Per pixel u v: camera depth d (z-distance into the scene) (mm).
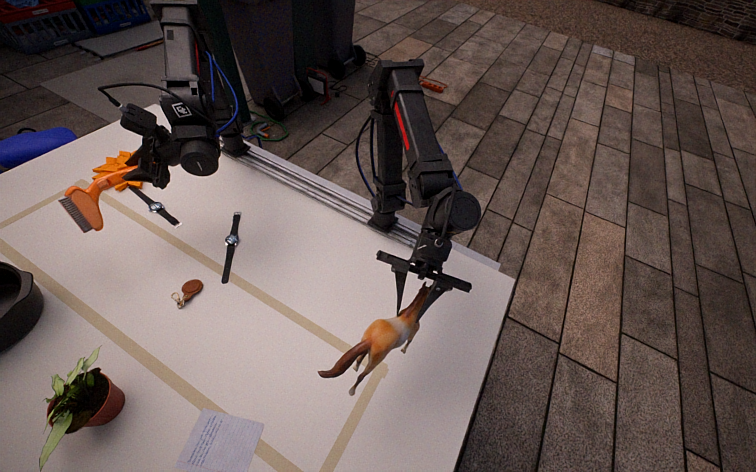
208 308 711
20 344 627
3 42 2879
